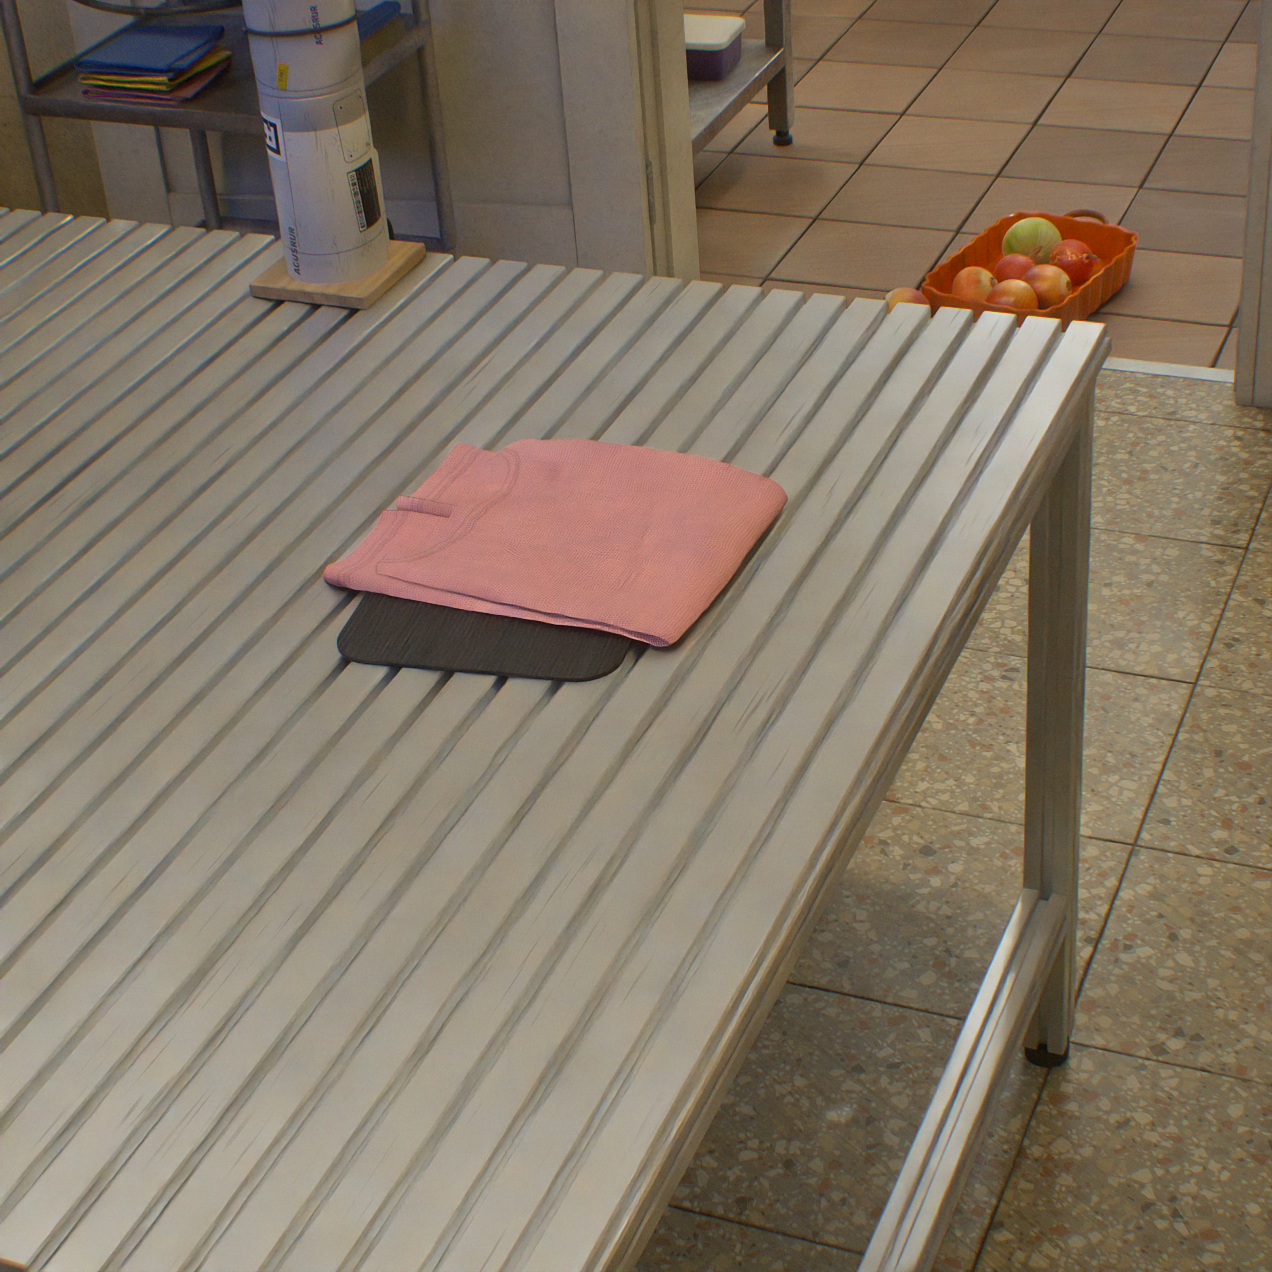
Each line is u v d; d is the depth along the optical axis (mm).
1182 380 3589
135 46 3354
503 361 2011
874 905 2611
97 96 3337
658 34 3602
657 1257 2208
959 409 1885
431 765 1535
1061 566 2069
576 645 1628
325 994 1364
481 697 1591
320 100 2045
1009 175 4300
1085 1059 2387
